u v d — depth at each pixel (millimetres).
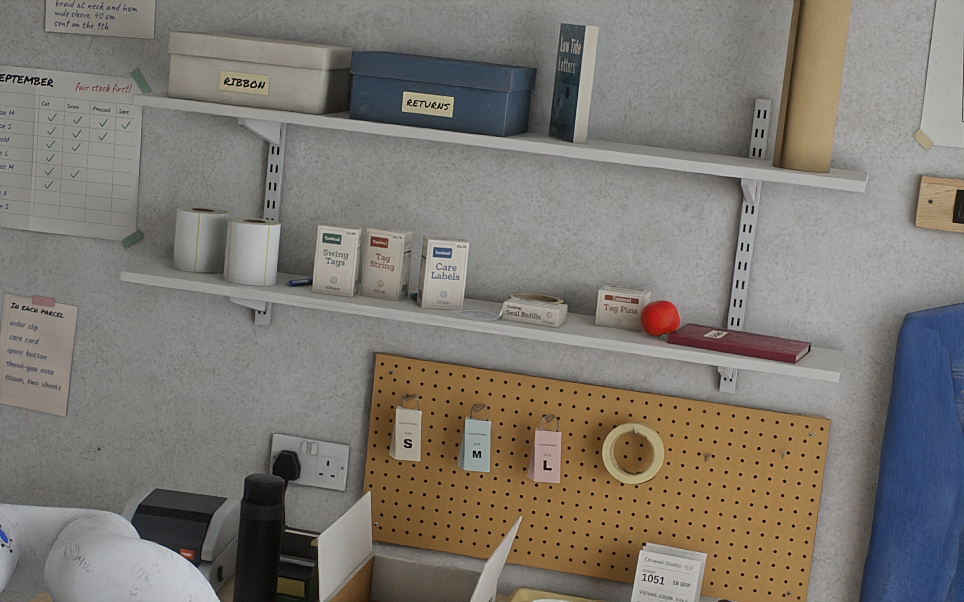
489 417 3190
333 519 3303
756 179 2825
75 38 3285
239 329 3293
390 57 2942
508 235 3157
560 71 3033
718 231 3075
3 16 3311
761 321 3079
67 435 3398
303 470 3293
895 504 3004
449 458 3217
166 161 3279
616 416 3139
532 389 3166
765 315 3076
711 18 3028
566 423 3160
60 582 1622
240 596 2924
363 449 3271
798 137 2860
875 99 2987
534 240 3148
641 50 3061
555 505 3185
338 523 2906
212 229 3141
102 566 1618
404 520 3252
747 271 3059
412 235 3086
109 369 3361
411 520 3249
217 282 3067
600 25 3071
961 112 2958
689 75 3049
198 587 1668
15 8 3303
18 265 3373
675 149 3071
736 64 3029
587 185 3114
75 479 3407
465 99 2926
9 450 3430
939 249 2997
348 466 3282
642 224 3102
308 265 3246
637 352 2904
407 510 3248
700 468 3118
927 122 2972
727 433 3099
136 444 3369
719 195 3066
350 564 2977
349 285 3056
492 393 3183
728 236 3072
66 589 1621
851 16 2977
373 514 3264
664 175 3082
